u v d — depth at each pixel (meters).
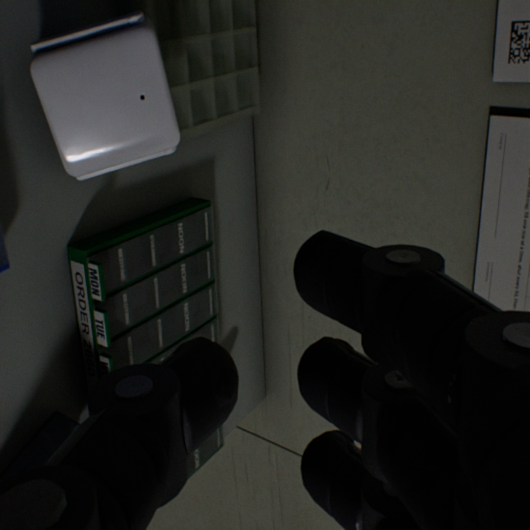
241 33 0.581
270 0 0.571
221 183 0.590
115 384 0.121
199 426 0.124
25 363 0.427
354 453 0.138
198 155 0.554
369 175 0.563
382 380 0.119
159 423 0.113
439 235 0.538
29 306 0.423
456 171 0.511
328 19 0.541
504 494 0.060
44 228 0.423
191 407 0.122
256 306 0.680
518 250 0.492
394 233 0.565
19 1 0.382
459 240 0.528
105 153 0.402
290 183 0.620
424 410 0.108
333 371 0.128
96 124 0.392
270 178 0.634
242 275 0.646
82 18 0.424
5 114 0.385
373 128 0.546
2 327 0.407
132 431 0.108
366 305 0.110
